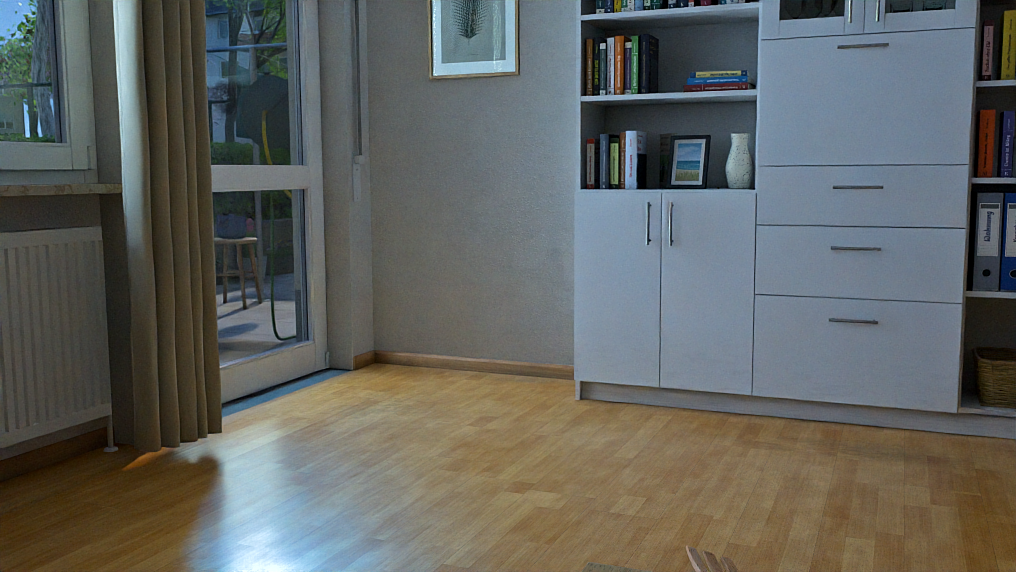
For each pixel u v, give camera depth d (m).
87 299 2.806
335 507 2.453
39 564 2.106
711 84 3.317
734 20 3.456
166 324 2.769
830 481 2.634
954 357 3.034
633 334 3.451
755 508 2.428
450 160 4.056
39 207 2.766
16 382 2.584
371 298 4.276
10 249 2.551
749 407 3.351
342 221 4.093
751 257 3.254
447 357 4.153
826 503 2.461
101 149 2.946
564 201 3.871
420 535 2.261
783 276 3.219
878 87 3.039
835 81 3.088
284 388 3.807
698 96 3.289
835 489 2.568
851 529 2.282
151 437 2.766
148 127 2.714
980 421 3.060
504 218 3.985
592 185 3.502
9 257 2.549
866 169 3.079
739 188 3.360
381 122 4.171
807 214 3.166
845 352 3.165
